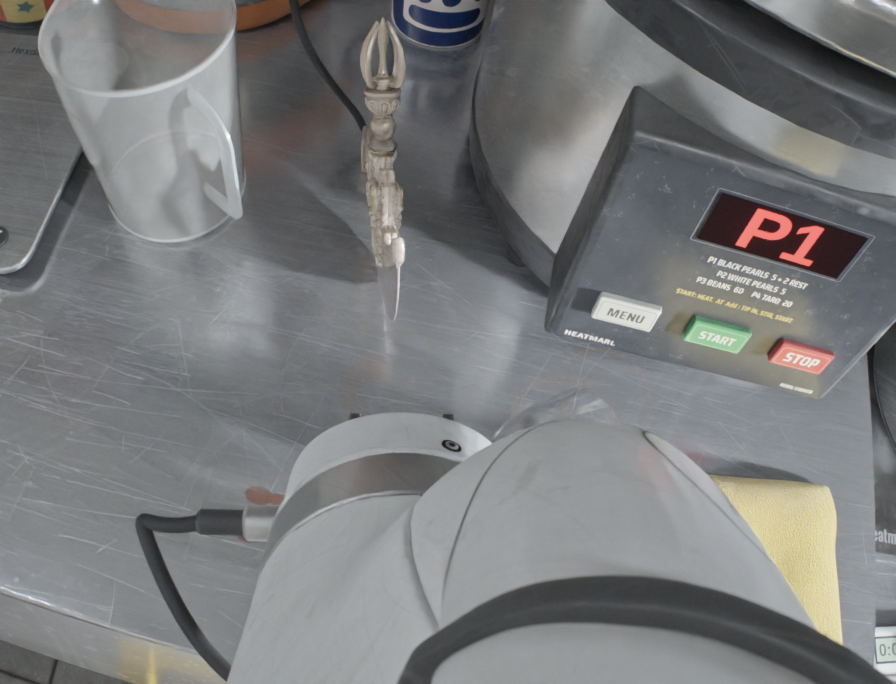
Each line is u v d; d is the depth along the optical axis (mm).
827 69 292
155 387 456
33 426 431
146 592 402
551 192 448
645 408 505
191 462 439
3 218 468
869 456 517
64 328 461
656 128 336
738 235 368
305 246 517
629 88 352
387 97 417
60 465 424
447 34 608
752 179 340
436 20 594
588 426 131
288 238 517
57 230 491
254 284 498
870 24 262
